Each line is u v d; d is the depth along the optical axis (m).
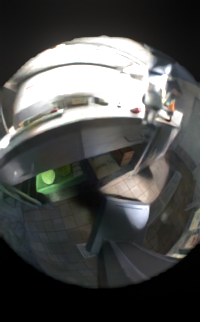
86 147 0.261
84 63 0.201
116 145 0.326
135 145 0.748
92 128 0.205
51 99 0.360
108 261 0.091
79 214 0.632
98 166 0.673
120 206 0.491
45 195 0.517
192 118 0.595
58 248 0.292
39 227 0.402
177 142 1.361
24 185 0.608
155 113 0.130
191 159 1.033
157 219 0.545
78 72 0.273
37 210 0.545
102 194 0.805
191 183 0.788
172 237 0.266
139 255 0.095
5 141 0.107
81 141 0.234
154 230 0.454
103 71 0.325
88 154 0.290
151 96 0.113
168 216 0.527
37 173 0.221
